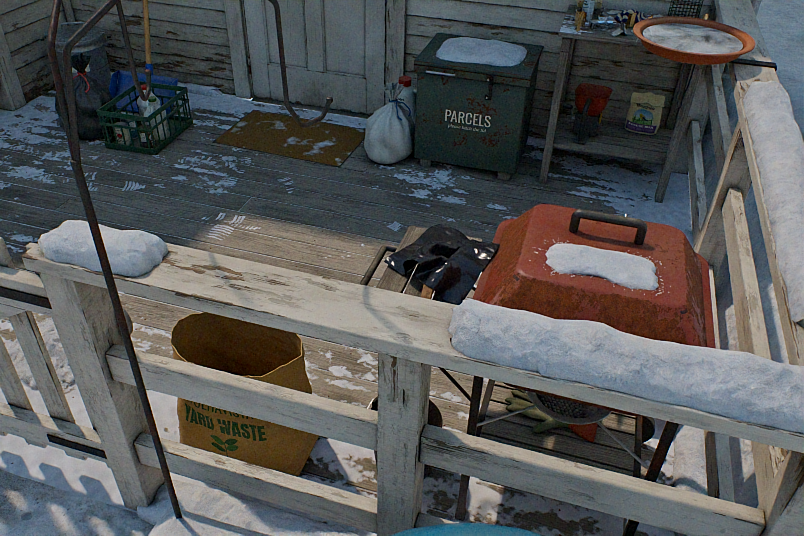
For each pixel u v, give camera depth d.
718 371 1.118
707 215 2.432
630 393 1.142
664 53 2.338
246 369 2.167
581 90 3.488
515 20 3.563
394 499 1.552
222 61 4.221
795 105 3.148
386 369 1.314
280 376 1.821
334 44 3.949
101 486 2.031
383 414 1.393
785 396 1.082
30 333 1.721
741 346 1.771
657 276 1.489
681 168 3.638
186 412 1.953
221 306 1.312
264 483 1.711
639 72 3.529
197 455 1.760
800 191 1.558
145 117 3.546
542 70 3.667
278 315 1.281
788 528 1.237
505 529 1.113
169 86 3.888
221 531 1.440
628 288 1.453
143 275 1.365
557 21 3.506
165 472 1.365
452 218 3.252
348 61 3.984
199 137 3.860
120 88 4.165
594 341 1.158
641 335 1.430
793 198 1.554
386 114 3.541
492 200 3.392
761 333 1.709
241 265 1.399
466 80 3.287
